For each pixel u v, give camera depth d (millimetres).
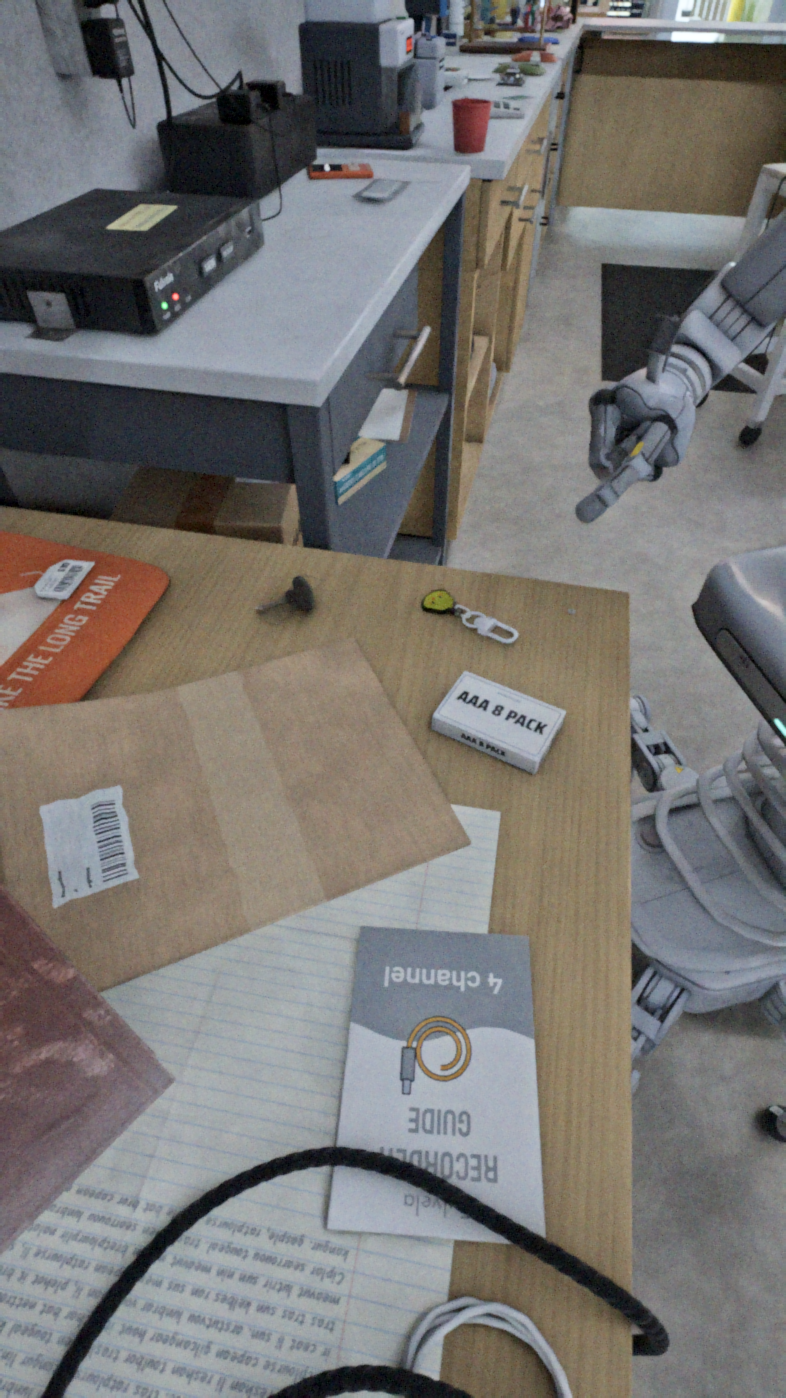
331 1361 290
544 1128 348
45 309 667
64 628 569
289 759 497
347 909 425
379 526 1123
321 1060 367
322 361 636
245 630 596
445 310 1342
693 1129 1007
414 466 1252
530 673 564
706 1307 876
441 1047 368
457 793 484
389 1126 343
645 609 1791
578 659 576
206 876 434
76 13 789
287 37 1416
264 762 495
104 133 936
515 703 520
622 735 521
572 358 2865
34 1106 272
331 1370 282
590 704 542
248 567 655
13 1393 282
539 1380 287
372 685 548
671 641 1710
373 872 437
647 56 3575
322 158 1222
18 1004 234
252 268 813
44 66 818
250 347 656
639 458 576
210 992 390
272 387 624
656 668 1646
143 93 1002
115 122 953
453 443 1638
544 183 2138
